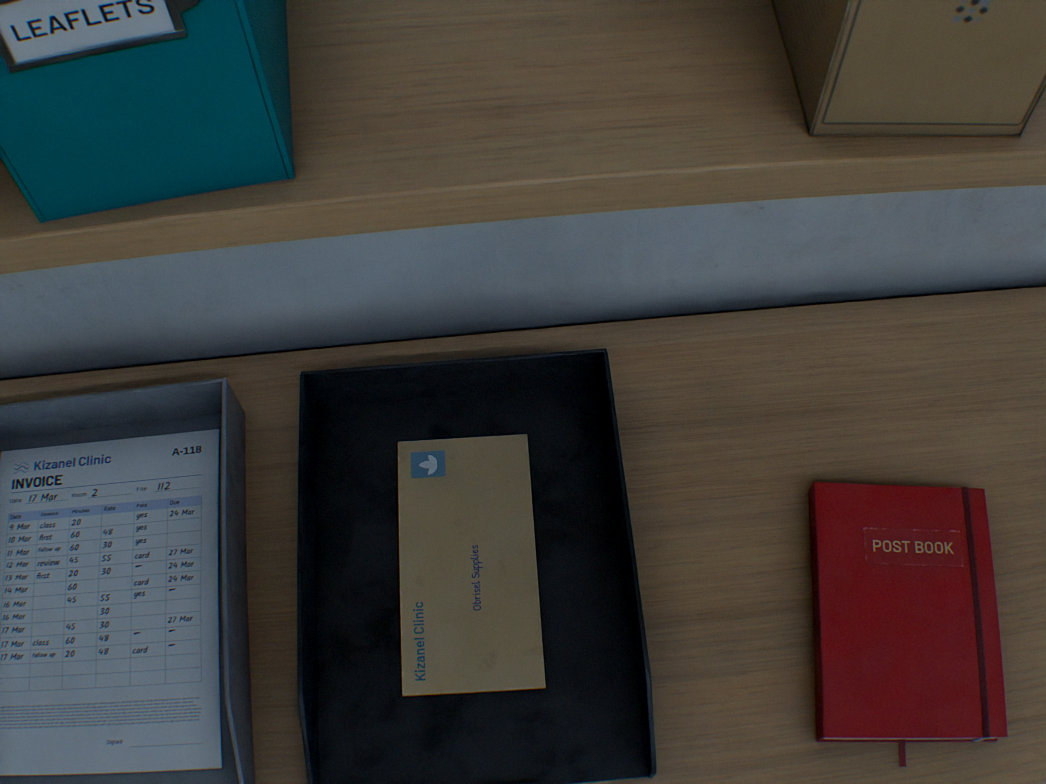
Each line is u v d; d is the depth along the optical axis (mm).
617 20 420
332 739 775
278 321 933
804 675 800
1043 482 875
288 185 380
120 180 364
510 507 862
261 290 887
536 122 393
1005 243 929
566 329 957
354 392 898
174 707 784
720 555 851
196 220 377
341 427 903
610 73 405
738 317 960
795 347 944
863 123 382
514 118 394
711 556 850
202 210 376
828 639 792
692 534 860
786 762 768
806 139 388
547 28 418
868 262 939
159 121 342
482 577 834
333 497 872
